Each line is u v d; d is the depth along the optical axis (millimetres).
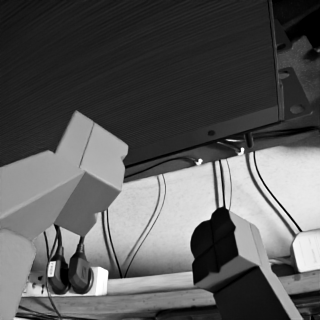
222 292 73
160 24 112
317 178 644
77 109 151
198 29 114
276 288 64
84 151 51
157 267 693
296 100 163
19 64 125
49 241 879
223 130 167
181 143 177
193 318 260
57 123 160
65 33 113
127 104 149
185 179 799
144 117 157
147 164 741
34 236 50
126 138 172
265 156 734
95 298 322
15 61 123
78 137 52
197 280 72
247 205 685
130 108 151
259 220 653
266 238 623
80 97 144
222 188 722
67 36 115
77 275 320
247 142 185
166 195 796
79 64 127
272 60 126
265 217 650
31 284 370
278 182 682
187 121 160
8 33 111
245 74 133
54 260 343
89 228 57
